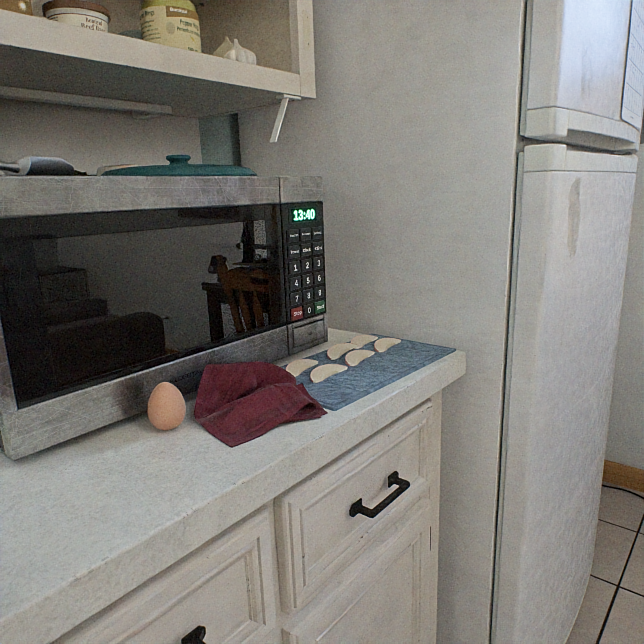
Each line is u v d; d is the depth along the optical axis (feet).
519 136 2.735
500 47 2.632
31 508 1.518
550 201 2.671
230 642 1.809
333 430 1.966
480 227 2.895
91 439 1.944
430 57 2.872
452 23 2.757
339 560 2.257
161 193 2.006
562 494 3.512
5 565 1.282
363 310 3.536
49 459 1.804
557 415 3.204
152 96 2.904
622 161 3.479
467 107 2.801
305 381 2.423
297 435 1.917
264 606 1.906
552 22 2.471
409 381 2.417
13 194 1.606
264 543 1.859
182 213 2.095
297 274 2.684
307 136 3.526
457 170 2.910
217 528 1.568
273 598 1.960
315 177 2.692
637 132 3.873
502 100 2.679
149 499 1.542
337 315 3.693
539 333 2.838
